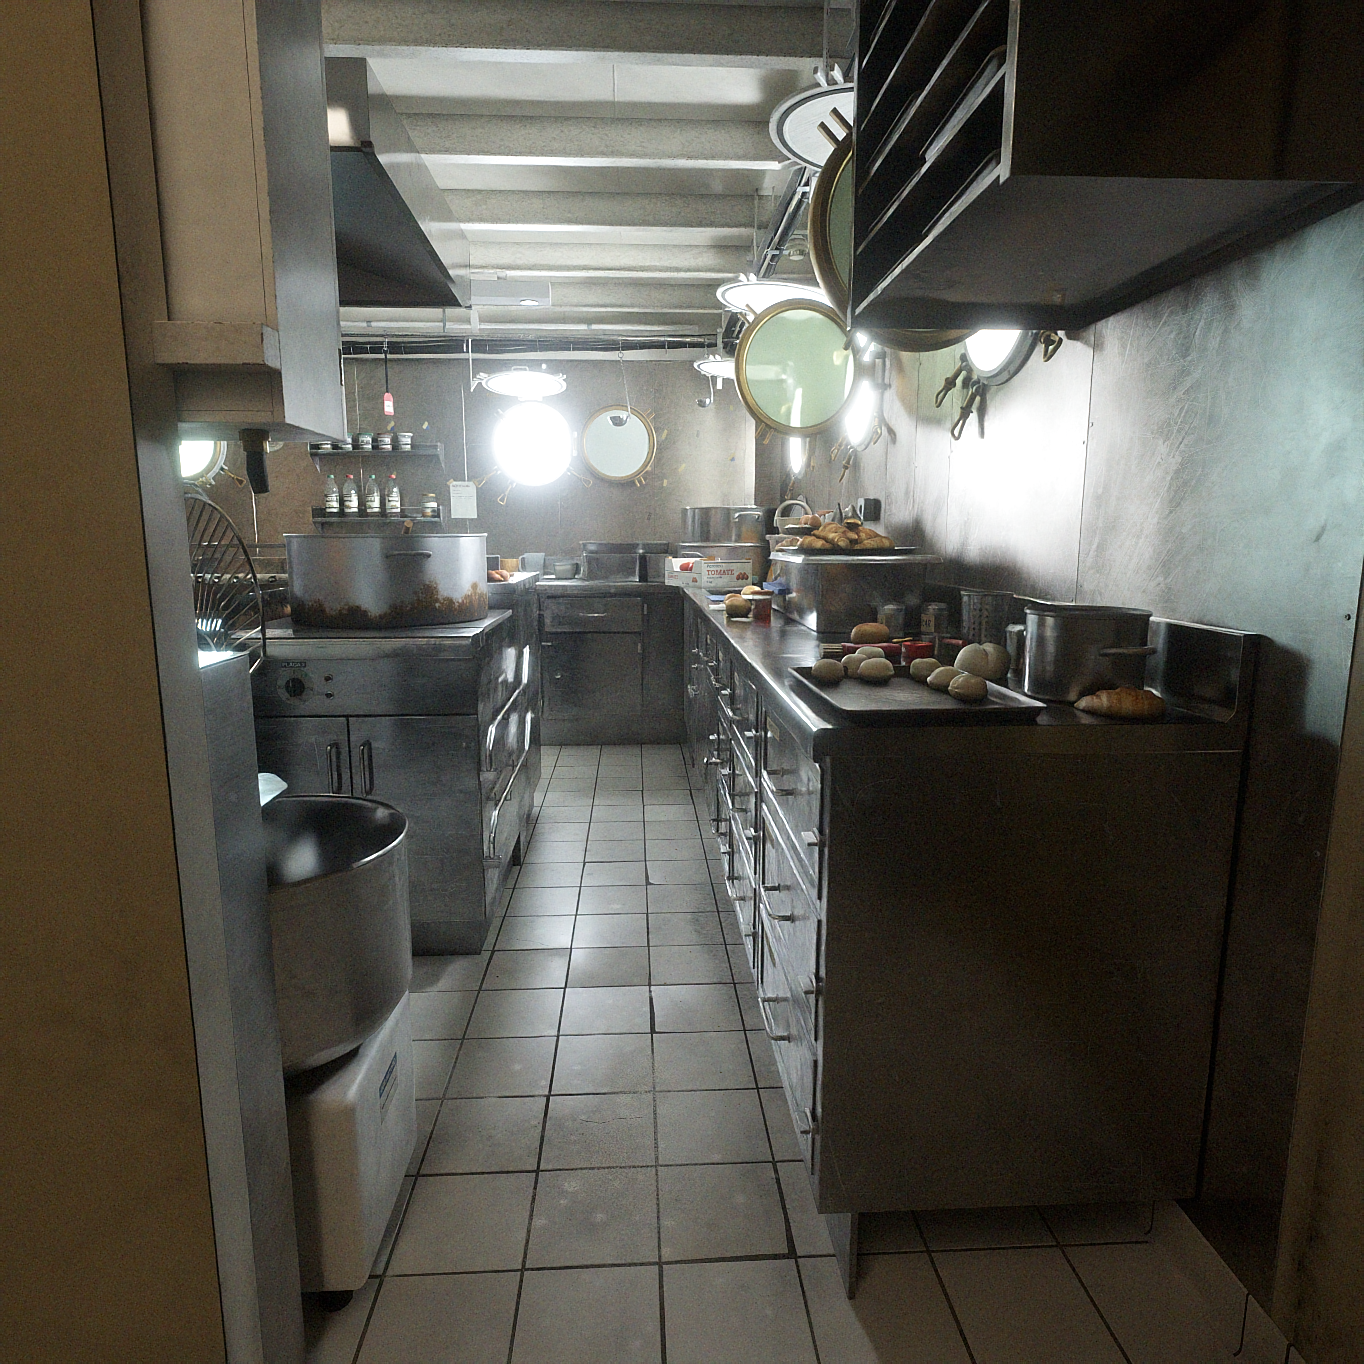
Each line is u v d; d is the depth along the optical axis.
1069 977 1.274
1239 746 1.229
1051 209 1.116
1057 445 1.773
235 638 2.158
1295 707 1.141
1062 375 1.749
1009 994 1.273
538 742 3.688
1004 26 1.075
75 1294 0.961
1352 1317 1.060
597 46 2.157
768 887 1.636
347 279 3.105
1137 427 1.489
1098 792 1.229
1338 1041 1.077
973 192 1.054
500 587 2.936
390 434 5.014
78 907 0.891
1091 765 1.222
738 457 5.231
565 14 2.142
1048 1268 1.400
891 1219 1.501
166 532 0.874
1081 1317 1.313
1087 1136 1.319
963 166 1.235
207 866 0.951
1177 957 1.278
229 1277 0.993
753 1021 2.110
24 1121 0.925
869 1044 1.274
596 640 4.746
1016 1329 1.293
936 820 1.223
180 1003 0.913
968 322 1.664
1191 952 1.278
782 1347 1.265
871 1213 1.514
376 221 2.515
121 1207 0.948
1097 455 1.618
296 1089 1.271
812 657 1.870
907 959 1.256
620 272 3.906
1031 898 1.250
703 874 3.020
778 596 2.947
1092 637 1.328
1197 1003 1.292
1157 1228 1.449
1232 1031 1.264
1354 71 0.949
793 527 2.820
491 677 2.493
